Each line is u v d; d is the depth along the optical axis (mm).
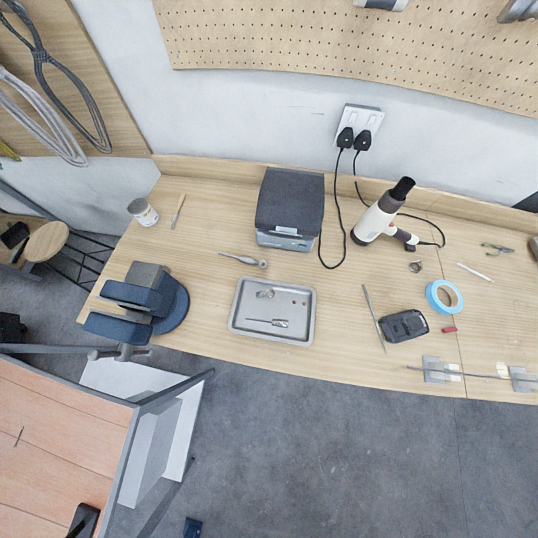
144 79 499
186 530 834
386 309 507
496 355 446
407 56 357
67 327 1314
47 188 1118
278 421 1090
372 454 1006
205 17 353
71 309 1377
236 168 666
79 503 330
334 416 1100
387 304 513
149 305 365
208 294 525
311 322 468
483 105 395
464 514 850
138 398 825
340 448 1025
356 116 481
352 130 511
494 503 865
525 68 319
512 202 630
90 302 510
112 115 600
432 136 511
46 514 319
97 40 409
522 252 595
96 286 532
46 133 632
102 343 1272
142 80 502
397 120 498
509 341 461
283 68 429
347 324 490
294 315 496
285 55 404
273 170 520
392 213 454
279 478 962
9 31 393
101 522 318
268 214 474
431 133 505
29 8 354
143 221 598
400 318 457
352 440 1041
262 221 479
